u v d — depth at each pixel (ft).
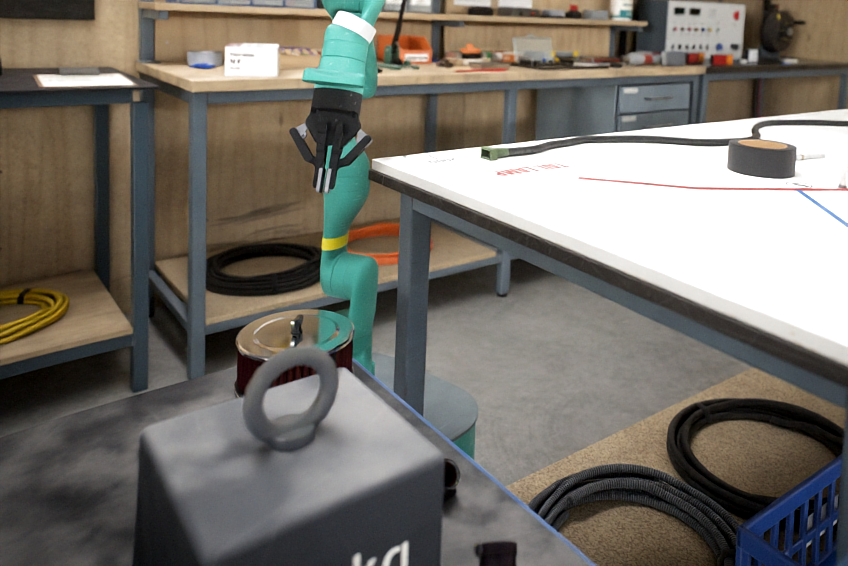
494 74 9.175
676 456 5.094
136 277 7.054
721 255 2.718
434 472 2.237
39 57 8.023
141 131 6.946
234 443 2.271
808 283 2.479
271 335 3.539
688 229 3.022
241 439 2.292
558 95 11.797
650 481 4.787
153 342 8.182
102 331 6.984
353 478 2.127
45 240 8.240
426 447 2.288
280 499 2.029
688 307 2.424
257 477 2.117
